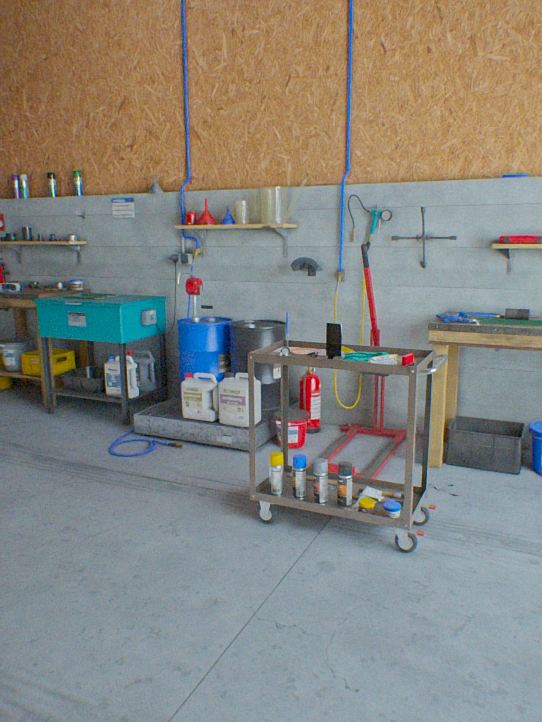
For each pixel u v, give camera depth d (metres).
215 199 4.345
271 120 4.158
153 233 4.625
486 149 3.629
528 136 3.522
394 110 3.807
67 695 1.758
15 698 1.747
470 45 3.557
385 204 3.847
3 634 2.030
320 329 4.199
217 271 4.455
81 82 4.750
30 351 5.065
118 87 4.618
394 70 3.761
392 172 3.886
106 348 5.040
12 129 5.135
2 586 2.310
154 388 4.583
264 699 1.739
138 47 4.480
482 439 3.400
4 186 5.297
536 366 3.656
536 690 1.768
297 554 2.533
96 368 4.851
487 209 3.600
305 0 3.906
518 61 3.470
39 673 1.847
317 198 4.027
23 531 2.743
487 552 2.541
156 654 1.929
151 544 2.621
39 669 1.865
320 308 4.169
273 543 2.624
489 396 3.806
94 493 3.147
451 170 3.734
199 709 1.703
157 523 2.813
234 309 4.455
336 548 2.580
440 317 3.473
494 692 1.761
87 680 1.817
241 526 2.780
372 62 3.807
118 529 2.757
